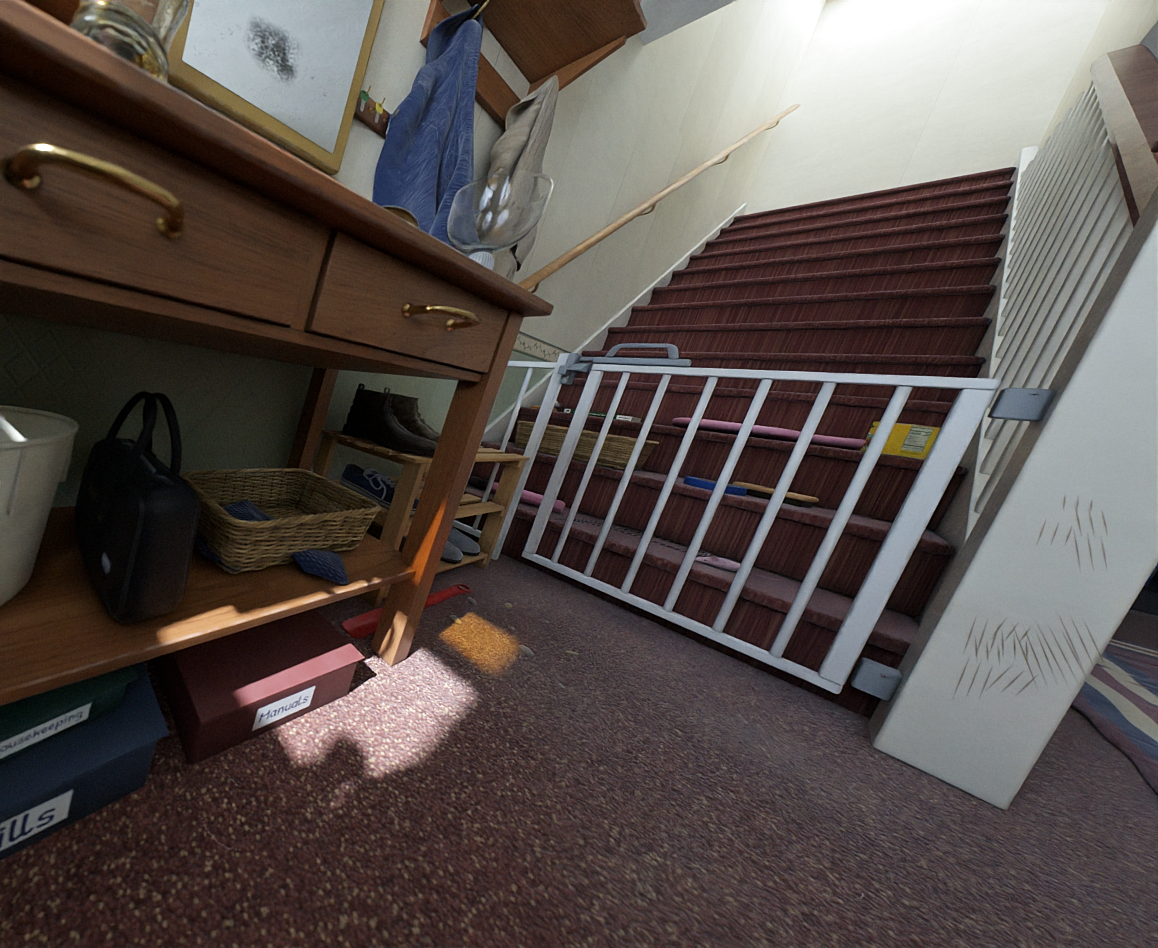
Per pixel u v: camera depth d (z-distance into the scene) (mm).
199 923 272
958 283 1276
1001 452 691
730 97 1851
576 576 847
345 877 309
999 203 1530
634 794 414
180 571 356
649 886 332
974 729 477
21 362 549
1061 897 371
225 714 385
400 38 757
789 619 618
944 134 1949
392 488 783
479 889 314
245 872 304
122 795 341
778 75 2185
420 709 487
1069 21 1740
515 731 474
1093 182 799
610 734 490
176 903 281
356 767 400
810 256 1640
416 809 368
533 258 1239
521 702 522
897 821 426
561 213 1263
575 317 1525
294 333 323
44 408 580
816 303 1386
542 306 475
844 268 1576
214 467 774
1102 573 434
